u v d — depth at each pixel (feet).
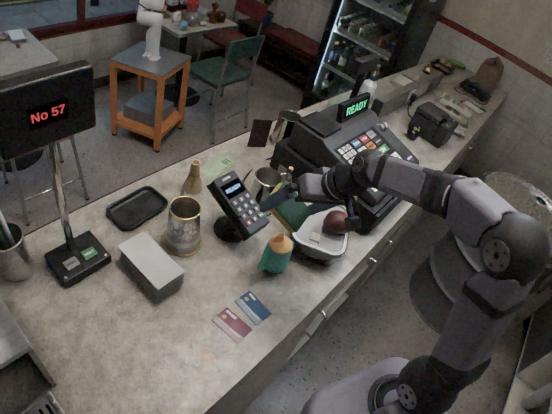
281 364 4.523
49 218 6.779
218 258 3.372
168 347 2.680
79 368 2.374
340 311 7.050
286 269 3.476
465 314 1.561
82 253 2.903
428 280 7.215
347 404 2.129
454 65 9.686
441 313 6.964
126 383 2.404
